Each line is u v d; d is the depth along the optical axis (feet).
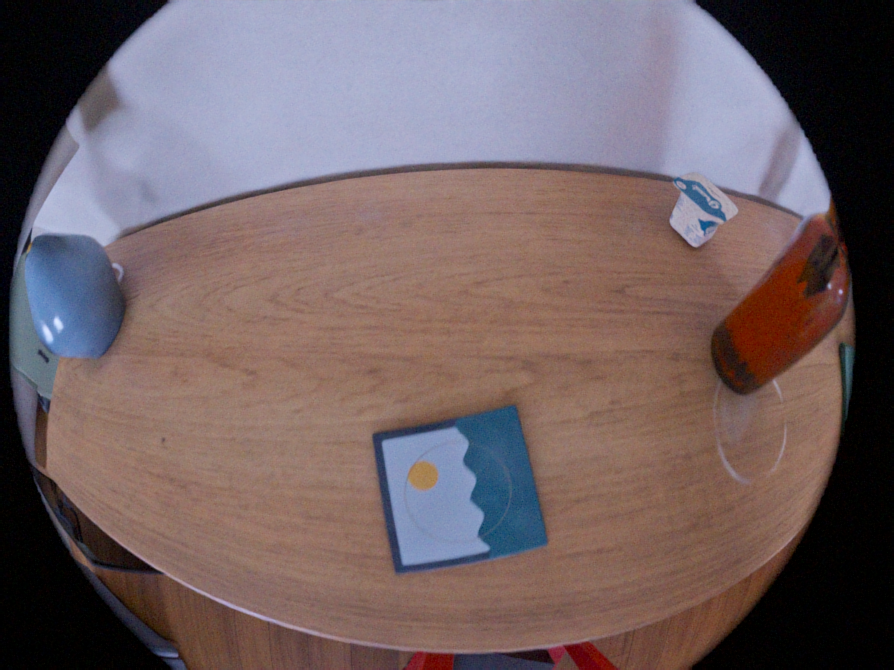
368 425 0.761
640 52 0.671
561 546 0.594
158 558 0.609
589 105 0.905
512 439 0.698
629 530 0.583
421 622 0.546
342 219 1.067
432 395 0.779
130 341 0.965
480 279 0.905
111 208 1.200
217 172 1.160
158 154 1.005
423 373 0.804
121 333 0.992
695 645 1.643
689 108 0.795
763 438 0.596
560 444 0.696
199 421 0.799
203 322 0.950
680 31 0.526
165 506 0.687
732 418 0.645
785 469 0.530
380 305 0.900
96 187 1.040
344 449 0.740
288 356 0.861
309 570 0.614
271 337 0.894
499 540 0.605
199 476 0.727
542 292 0.869
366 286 0.933
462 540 0.613
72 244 0.703
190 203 1.290
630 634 2.090
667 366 0.738
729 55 0.487
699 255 0.877
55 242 0.621
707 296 0.809
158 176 1.109
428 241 0.982
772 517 0.479
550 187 1.048
